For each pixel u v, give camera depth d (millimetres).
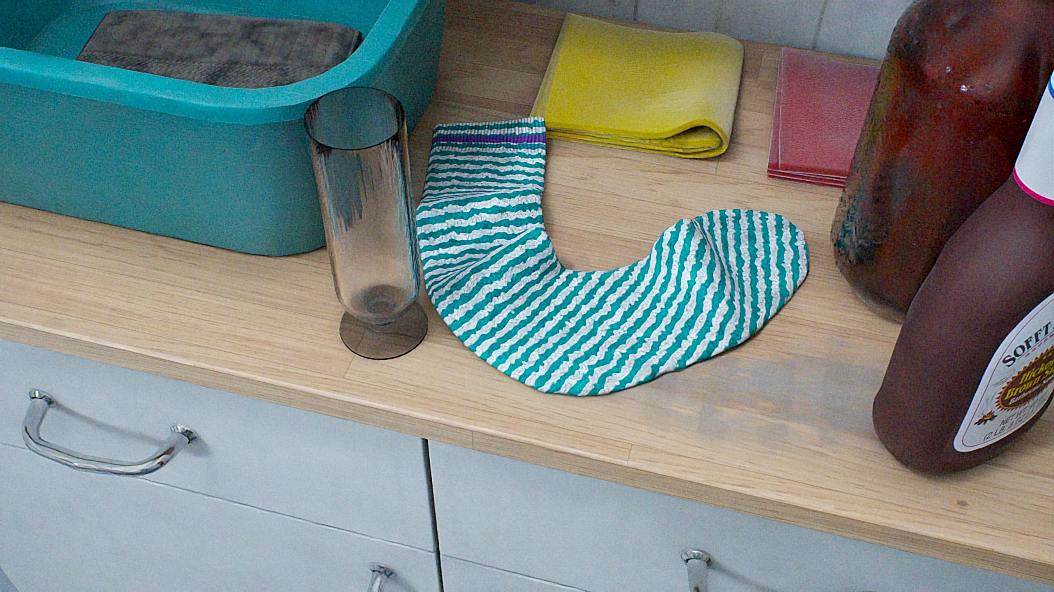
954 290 492
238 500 779
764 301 654
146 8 867
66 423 761
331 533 779
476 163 738
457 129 761
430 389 614
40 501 879
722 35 836
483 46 844
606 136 755
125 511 848
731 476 577
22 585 1046
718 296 637
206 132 585
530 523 690
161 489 800
